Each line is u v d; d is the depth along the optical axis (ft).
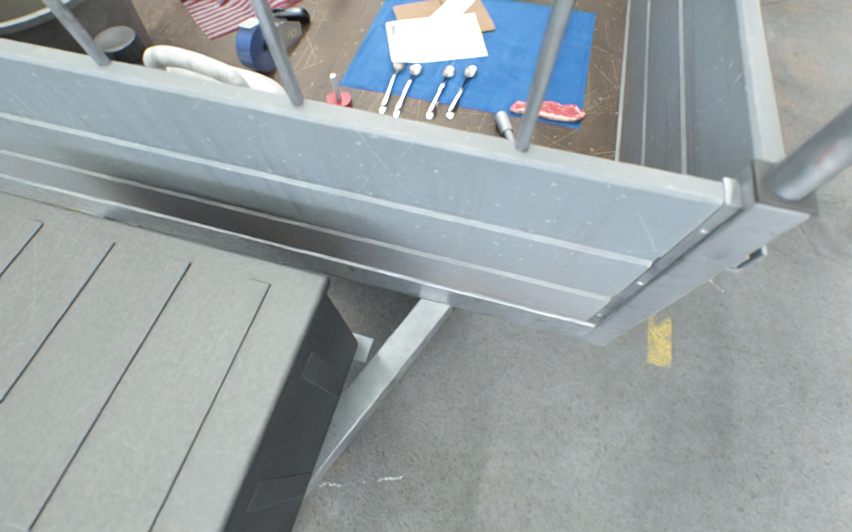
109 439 1.162
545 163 1.107
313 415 1.671
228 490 1.101
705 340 3.731
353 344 2.037
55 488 1.106
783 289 3.956
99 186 2.160
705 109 1.475
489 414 3.452
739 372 3.596
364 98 2.690
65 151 1.880
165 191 1.990
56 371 1.251
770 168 1.019
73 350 1.281
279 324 1.315
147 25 3.067
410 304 3.915
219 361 1.252
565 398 3.507
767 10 5.992
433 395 3.527
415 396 3.524
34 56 1.328
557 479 3.226
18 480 1.116
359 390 2.067
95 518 1.074
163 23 3.076
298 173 1.485
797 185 0.935
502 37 2.961
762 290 3.953
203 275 1.398
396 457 3.307
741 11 1.405
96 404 1.197
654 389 3.535
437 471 3.258
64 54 1.331
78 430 1.164
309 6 3.161
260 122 1.275
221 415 1.189
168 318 1.327
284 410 1.350
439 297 2.191
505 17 3.070
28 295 1.369
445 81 2.750
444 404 3.492
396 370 2.112
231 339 1.284
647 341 3.731
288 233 2.019
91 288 1.379
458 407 3.480
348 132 1.201
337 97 2.526
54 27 1.948
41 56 1.328
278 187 1.622
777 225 1.032
